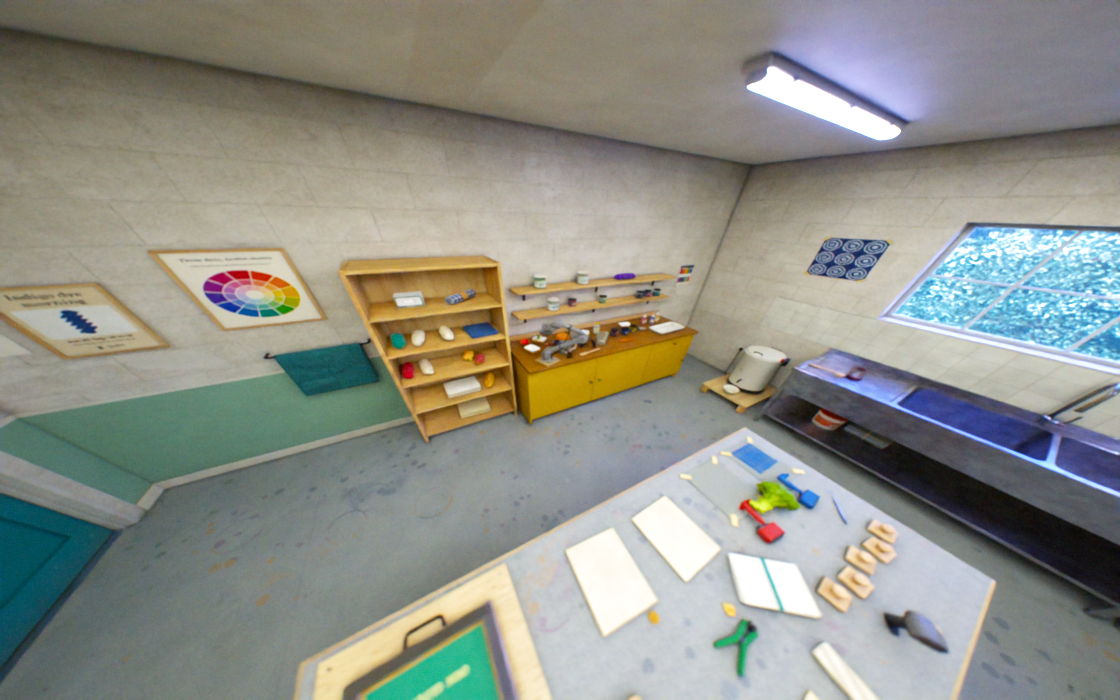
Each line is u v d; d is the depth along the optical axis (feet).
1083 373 5.060
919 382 6.818
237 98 3.629
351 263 4.985
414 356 7.020
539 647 2.506
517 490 6.365
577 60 2.993
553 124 5.230
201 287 4.502
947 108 3.888
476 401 8.446
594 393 8.864
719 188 8.455
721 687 2.327
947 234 5.874
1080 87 3.186
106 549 5.040
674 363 10.227
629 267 8.676
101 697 3.555
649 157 6.794
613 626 2.627
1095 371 4.962
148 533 5.305
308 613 4.345
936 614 2.809
